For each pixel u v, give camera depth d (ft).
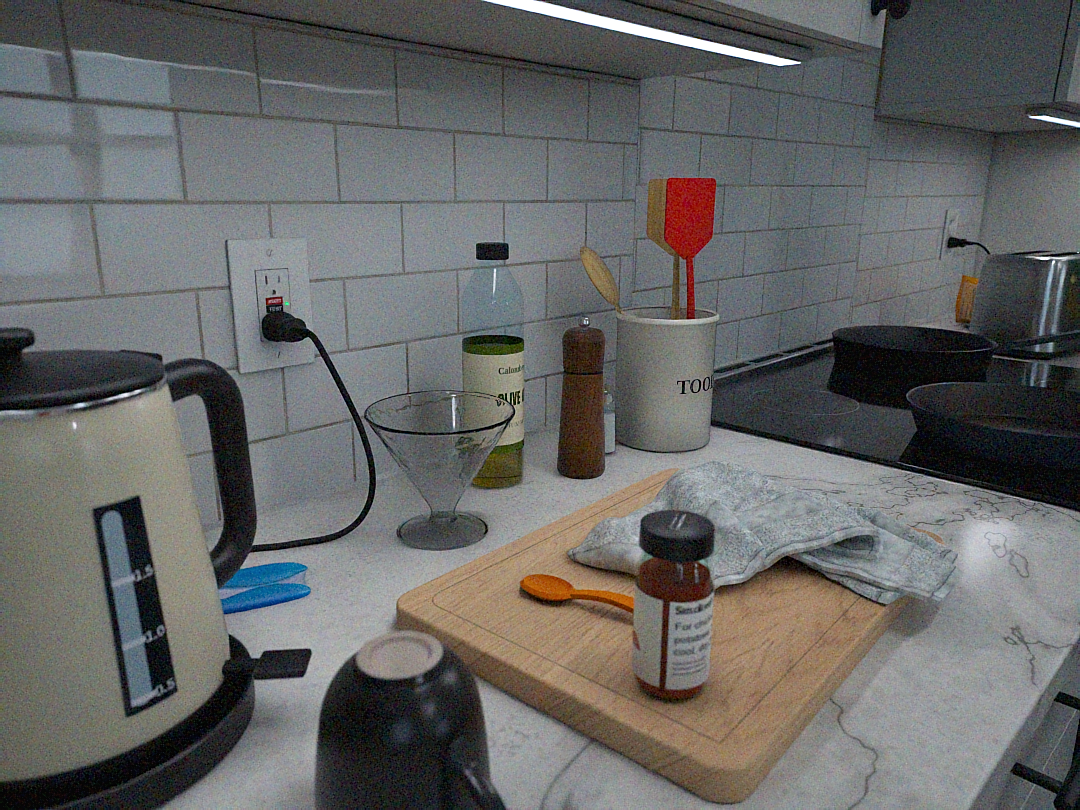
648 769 1.487
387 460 2.967
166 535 1.413
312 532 2.492
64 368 1.354
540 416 3.529
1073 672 2.550
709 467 2.467
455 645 1.787
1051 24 4.614
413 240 2.872
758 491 2.304
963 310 6.421
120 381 1.339
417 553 2.351
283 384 2.609
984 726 1.624
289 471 2.683
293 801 1.409
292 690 1.713
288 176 2.495
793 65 4.503
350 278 2.716
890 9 2.707
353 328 2.759
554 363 3.532
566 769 1.485
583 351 2.848
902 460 3.130
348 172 2.639
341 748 1.209
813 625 1.843
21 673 1.286
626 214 3.700
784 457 3.224
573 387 2.893
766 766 1.460
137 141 2.177
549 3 1.937
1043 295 5.012
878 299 5.963
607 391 3.158
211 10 2.250
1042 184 6.899
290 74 2.443
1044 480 2.930
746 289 4.591
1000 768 1.556
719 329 4.462
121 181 2.166
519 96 3.108
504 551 2.201
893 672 1.796
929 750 1.552
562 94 3.270
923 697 1.711
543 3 1.926
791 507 2.213
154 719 1.402
